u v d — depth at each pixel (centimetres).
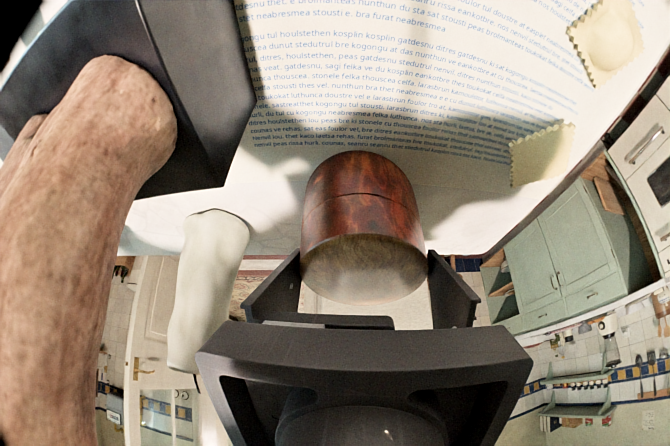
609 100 7.4
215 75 5.3
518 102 9.3
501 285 228.1
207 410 161.4
